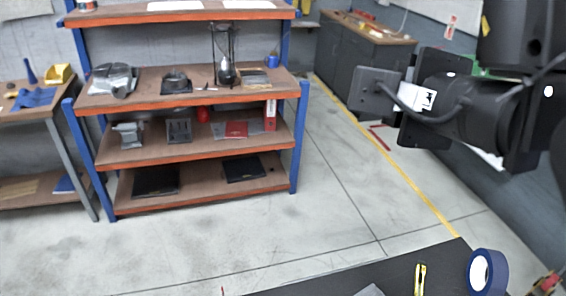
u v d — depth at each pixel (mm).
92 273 1620
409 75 287
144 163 1730
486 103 213
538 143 185
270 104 1891
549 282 1480
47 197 1818
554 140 162
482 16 209
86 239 1803
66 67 1646
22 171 2026
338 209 2164
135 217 1986
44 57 1646
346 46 3222
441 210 2207
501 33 191
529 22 175
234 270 1722
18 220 1855
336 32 3399
